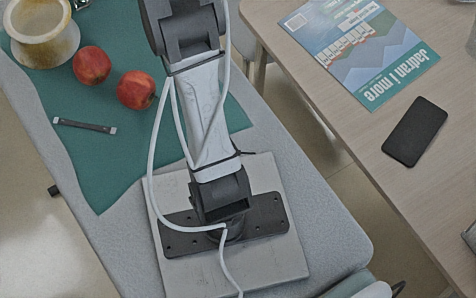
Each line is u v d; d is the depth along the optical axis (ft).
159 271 3.619
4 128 7.248
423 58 4.805
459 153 4.486
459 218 4.278
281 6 4.997
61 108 4.044
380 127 4.561
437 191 4.360
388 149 4.455
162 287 3.581
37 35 4.238
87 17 4.350
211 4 2.821
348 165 7.137
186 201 3.750
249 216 3.684
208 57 2.900
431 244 4.198
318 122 7.358
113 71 4.170
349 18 4.946
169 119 4.028
